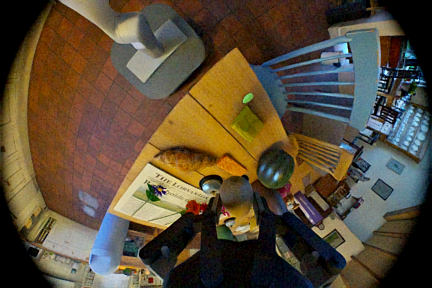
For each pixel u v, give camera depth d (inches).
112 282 48.35
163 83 21.44
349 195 84.33
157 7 12.69
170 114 8.88
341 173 21.47
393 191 44.35
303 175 92.62
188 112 9.19
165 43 16.96
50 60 12.69
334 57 8.22
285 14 24.32
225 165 12.62
